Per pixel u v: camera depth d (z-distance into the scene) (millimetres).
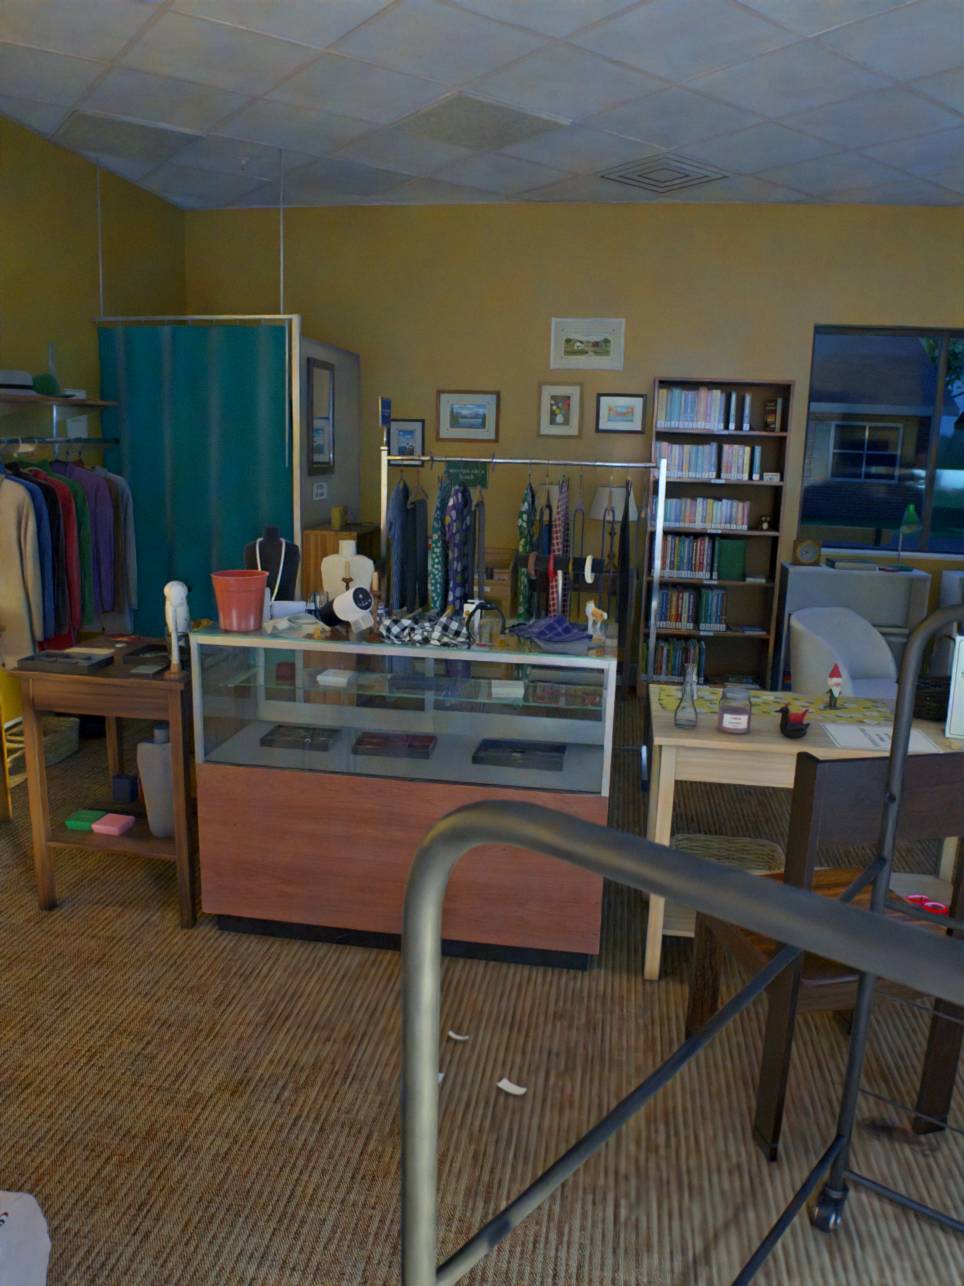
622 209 5451
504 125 4132
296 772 2692
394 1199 1857
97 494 4201
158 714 2758
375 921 2749
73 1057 2253
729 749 2517
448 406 5825
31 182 4312
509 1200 1863
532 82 3645
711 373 5559
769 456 5580
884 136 4086
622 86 3654
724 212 5368
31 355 4424
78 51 3375
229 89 3768
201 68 3550
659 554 4192
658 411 5393
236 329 4796
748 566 5727
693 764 2540
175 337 4819
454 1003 2544
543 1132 2060
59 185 4531
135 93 3817
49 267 4509
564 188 5195
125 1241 1722
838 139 4164
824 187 4952
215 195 5495
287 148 4565
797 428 5546
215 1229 1763
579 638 2640
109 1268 1660
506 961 2754
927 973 438
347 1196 1860
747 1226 1802
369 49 3359
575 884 2629
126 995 2523
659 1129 2075
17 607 3688
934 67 3301
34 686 2805
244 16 3090
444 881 670
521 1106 2143
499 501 5906
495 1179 1918
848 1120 1748
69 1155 1933
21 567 3659
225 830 2765
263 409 4867
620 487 5444
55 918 2914
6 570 3686
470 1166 1953
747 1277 1441
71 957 2697
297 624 2747
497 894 2672
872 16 2926
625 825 3787
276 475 4896
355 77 3633
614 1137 2048
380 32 3211
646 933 2941
